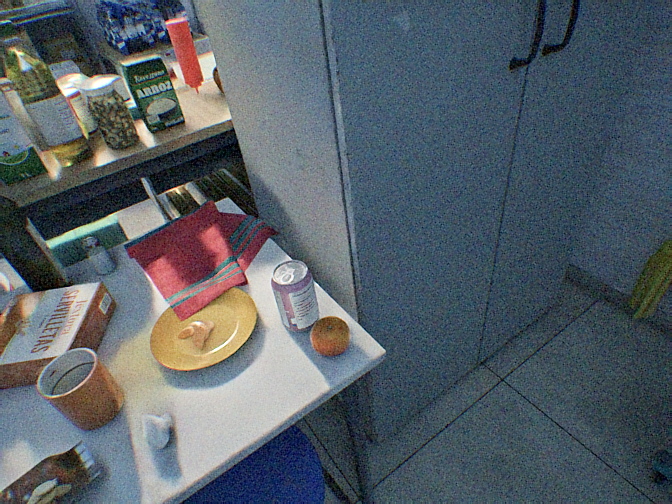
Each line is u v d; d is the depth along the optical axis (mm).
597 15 821
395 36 577
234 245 901
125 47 3177
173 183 1163
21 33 3309
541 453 1196
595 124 1035
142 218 2460
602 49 890
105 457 570
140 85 959
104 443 586
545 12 663
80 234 1471
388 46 578
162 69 971
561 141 979
